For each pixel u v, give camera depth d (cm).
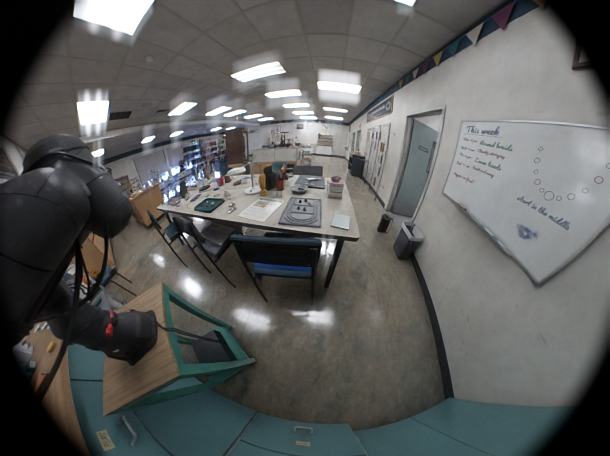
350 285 117.3
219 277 109.1
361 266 136.6
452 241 71.6
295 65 116.4
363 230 190.0
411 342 57.4
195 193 109.7
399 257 141.4
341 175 437.0
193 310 38.2
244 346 60.5
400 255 139.1
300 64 113.6
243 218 73.0
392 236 181.1
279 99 319.7
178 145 449.7
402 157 175.2
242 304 91.8
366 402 24.6
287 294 107.5
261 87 199.2
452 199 72.3
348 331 78.9
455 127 47.0
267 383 38.8
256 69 112.6
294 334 76.8
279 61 99.2
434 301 74.9
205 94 139.7
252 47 52.4
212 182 137.9
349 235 66.0
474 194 44.8
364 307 96.6
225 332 57.2
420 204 130.8
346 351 64.0
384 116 207.9
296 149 326.6
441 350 36.2
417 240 118.1
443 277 73.9
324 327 83.1
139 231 128.9
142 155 219.7
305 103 383.8
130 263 66.9
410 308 86.5
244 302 93.9
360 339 71.5
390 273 126.3
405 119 131.0
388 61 64.3
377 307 94.9
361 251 155.4
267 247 51.0
